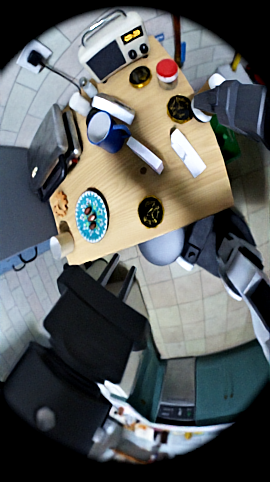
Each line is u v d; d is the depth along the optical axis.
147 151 0.239
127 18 0.091
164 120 0.258
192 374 0.975
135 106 0.274
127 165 0.328
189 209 0.291
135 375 0.797
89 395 0.051
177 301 1.158
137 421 0.643
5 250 0.290
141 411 0.660
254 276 0.252
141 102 0.265
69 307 0.089
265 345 0.128
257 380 0.389
